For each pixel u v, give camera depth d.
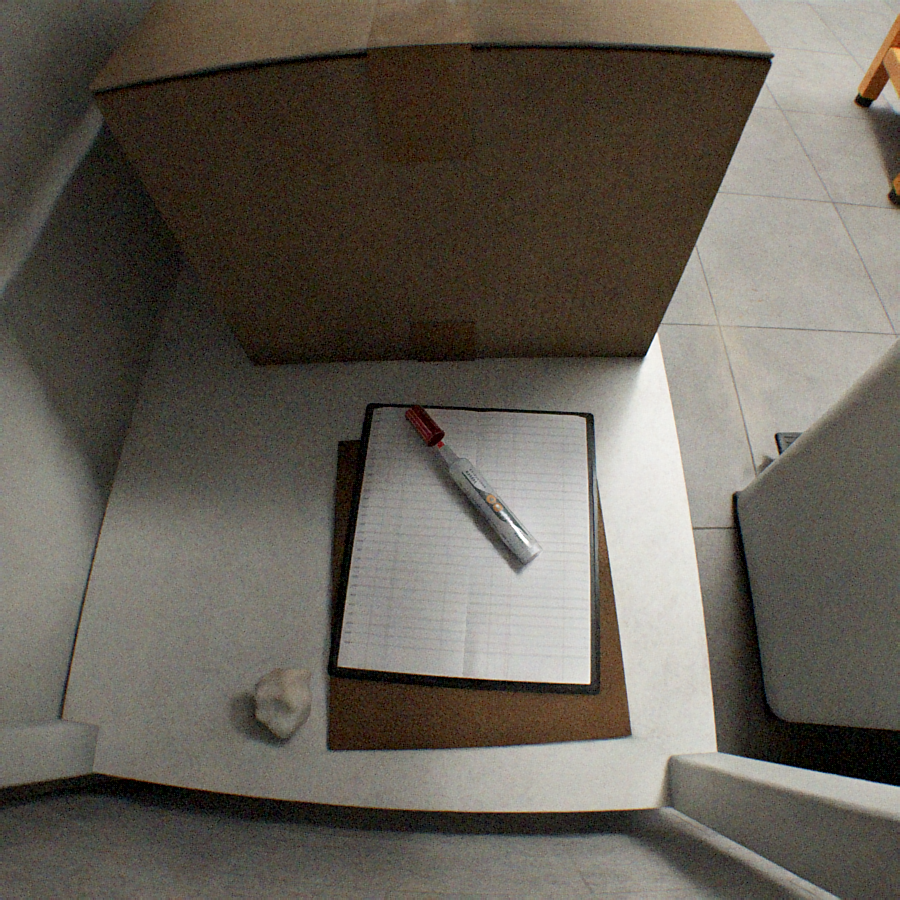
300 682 0.328
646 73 0.228
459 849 0.305
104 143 0.403
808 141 0.924
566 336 0.422
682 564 0.372
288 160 0.275
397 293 0.377
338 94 0.241
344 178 0.287
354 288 0.371
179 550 0.391
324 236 0.327
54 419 0.369
